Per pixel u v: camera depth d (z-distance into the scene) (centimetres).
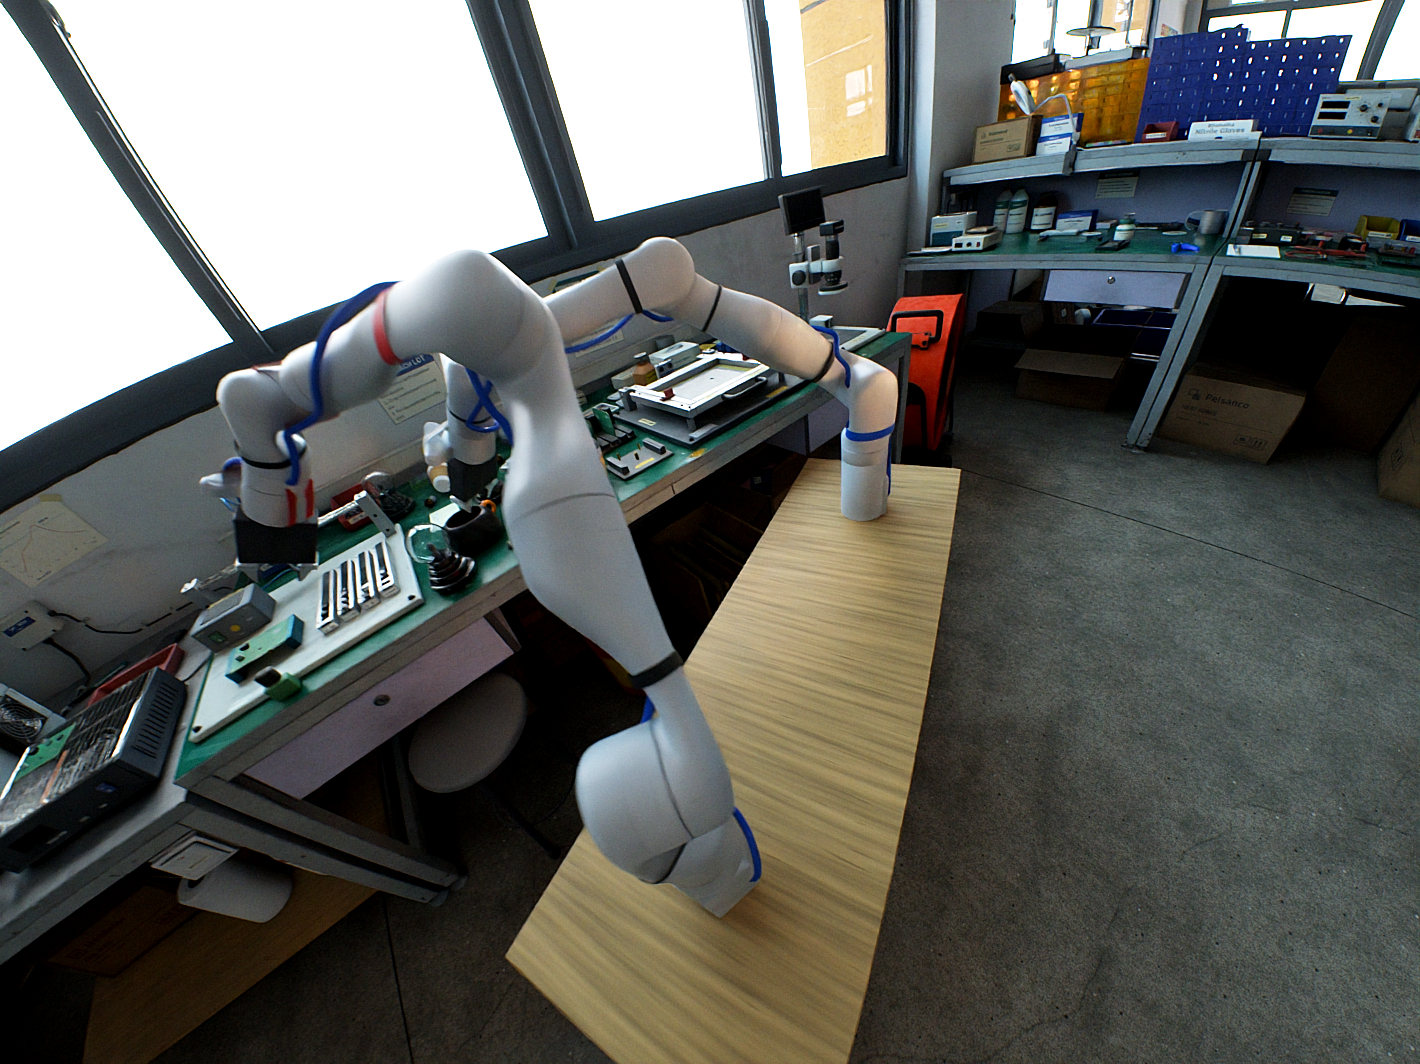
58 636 88.8
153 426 87.9
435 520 101.6
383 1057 80.8
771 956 42.5
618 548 31.3
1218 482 151.1
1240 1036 56.8
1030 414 215.4
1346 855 68.4
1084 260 153.5
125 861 55.4
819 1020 37.9
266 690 62.6
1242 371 156.7
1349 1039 50.6
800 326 66.4
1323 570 113.9
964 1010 70.8
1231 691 98.1
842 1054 35.7
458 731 89.1
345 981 93.0
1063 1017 66.4
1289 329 164.4
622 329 150.7
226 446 98.1
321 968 95.8
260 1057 82.4
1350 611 102.7
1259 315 169.9
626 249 139.4
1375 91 102.4
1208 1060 56.2
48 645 87.9
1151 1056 59.1
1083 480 169.2
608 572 30.0
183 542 99.6
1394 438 129.8
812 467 112.3
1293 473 145.1
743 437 102.2
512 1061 77.8
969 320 277.0
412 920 101.5
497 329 32.0
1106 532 146.3
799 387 112.9
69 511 82.9
